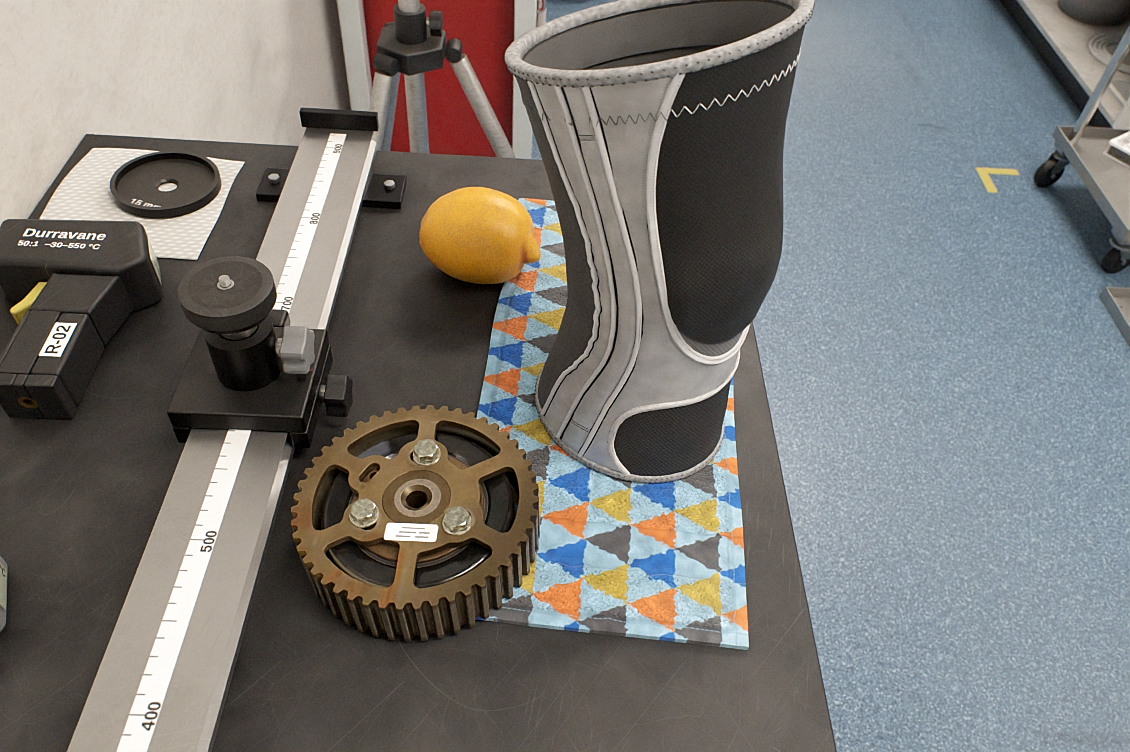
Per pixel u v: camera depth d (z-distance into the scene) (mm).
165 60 995
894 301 1957
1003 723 1321
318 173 753
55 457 577
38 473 567
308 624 509
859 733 1298
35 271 639
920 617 1432
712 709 489
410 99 1247
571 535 555
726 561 549
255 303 516
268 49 1359
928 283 2006
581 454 587
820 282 1986
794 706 493
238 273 532
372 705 479
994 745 1298
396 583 484
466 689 488
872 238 2108
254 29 1291
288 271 667
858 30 2847
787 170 2281
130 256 643
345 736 467
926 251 2086
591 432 568
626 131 405
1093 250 2127
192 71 1072
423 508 518
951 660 1385
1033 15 2754
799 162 2310
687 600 529
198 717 440
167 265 708
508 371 646
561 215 481
